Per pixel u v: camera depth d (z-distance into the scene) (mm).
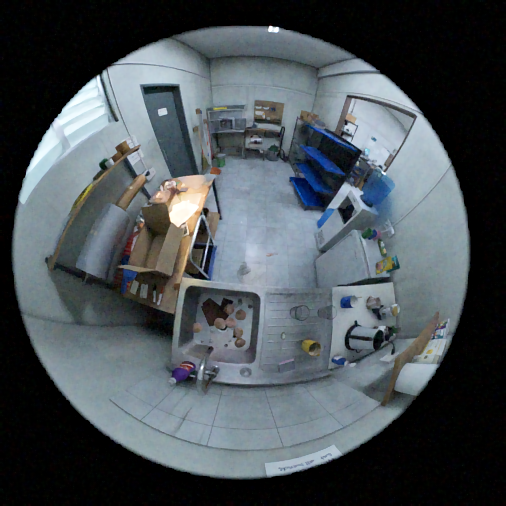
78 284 373
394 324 452
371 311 550
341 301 597
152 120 657
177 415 138
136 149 546
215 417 170
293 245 1733
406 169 317
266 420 161
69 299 274
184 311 632
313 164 1900
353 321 543
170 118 966
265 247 1719
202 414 174
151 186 1083
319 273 1435
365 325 515
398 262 538
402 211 508
